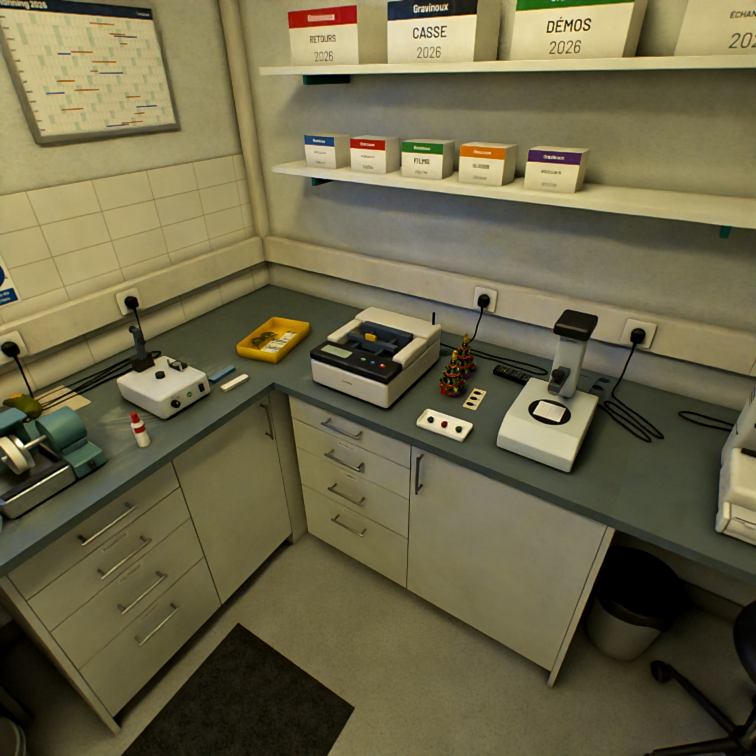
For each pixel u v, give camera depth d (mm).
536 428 1236
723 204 1132
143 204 1685
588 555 1233
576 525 1208
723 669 1642
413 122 1568
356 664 1672
